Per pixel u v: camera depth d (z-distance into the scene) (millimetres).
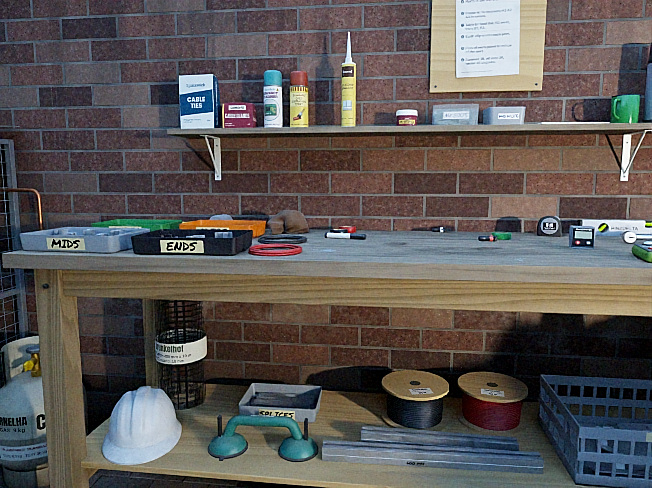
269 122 1703
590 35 1645
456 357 1841
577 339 1776
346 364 1901
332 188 1822
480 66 1688
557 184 1718
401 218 1803
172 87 1852
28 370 1824
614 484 1253
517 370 1818
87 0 1852
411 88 1740
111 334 2015
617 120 1566
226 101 1832
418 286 1158
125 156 1910
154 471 1341
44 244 1254
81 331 2031
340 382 1913
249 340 1940
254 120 1726
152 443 1414
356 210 1820
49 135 1940
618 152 1679
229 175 1866
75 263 1206
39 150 1954
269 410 1588
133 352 2012
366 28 1735
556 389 1574
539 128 1543
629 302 1101
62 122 1926
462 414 1624
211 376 1981
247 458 1384
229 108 1701
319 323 1894
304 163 1823
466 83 1703
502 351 1816
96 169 1933
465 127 1571
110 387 2047
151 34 1837
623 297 1101
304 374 1928
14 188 1930
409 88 1741
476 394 1523
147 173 1908
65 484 1336
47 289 1269
